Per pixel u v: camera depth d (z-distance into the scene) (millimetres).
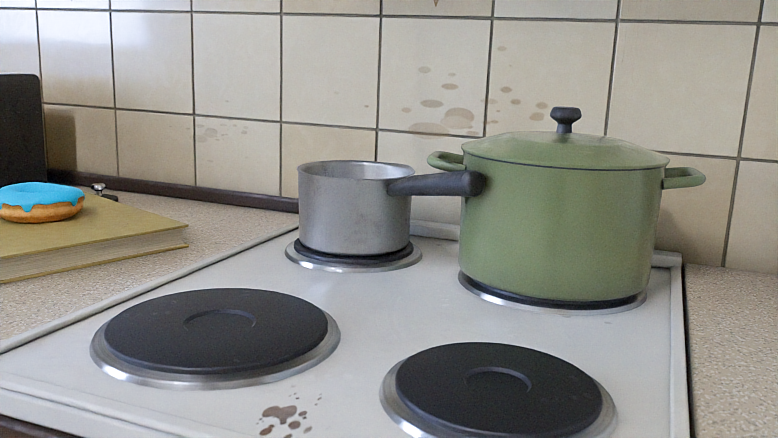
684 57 818
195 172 1100
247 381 500
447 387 485
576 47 858
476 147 707
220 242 865
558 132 726
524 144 681
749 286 777
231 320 596
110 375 508
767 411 491
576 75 865
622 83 848
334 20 964
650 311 690
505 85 898
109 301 639
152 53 1082
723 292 752
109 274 726
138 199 1090
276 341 550
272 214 1027
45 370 512
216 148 1074
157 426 435
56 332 580
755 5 782
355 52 963
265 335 561
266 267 779
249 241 860
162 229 807
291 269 776
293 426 448
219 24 1030
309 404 478
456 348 551
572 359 569
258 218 999
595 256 657
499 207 675
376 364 545
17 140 1046
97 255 757
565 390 488
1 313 610
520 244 668
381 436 442
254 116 1039
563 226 650
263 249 850
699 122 826
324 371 529
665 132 841
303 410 470
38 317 605
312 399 485
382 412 471
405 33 932
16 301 640
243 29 1018
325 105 994
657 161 669
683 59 819
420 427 444
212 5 1028
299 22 984
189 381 492
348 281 743
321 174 878
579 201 643
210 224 953
